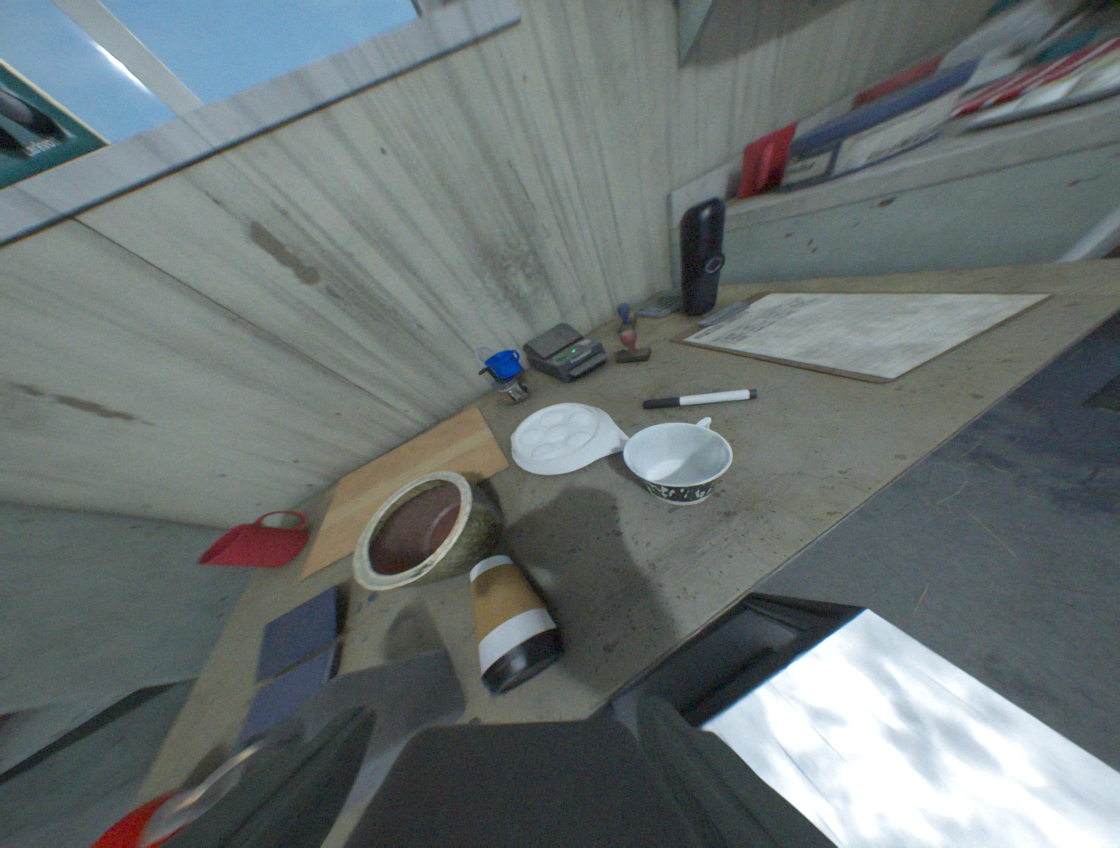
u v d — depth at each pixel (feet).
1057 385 2.396
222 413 1.407
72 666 1.038
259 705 0.831
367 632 0.913
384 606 0.966
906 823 0.436
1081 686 1.384
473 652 0.734
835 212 1.291
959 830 0.418
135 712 1.894
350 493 1.714
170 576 1.434
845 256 1.388
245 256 1.108
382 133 1.072
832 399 0.878
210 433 1.439
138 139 0.846
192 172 0.933
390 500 1.031
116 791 1.646
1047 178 0.888
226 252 1.078
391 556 0.938
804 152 1.295
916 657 0.548
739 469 0.825
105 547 1.346
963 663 1.563
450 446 1.655
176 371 1.227
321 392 1.565
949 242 1.125
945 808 0.433
